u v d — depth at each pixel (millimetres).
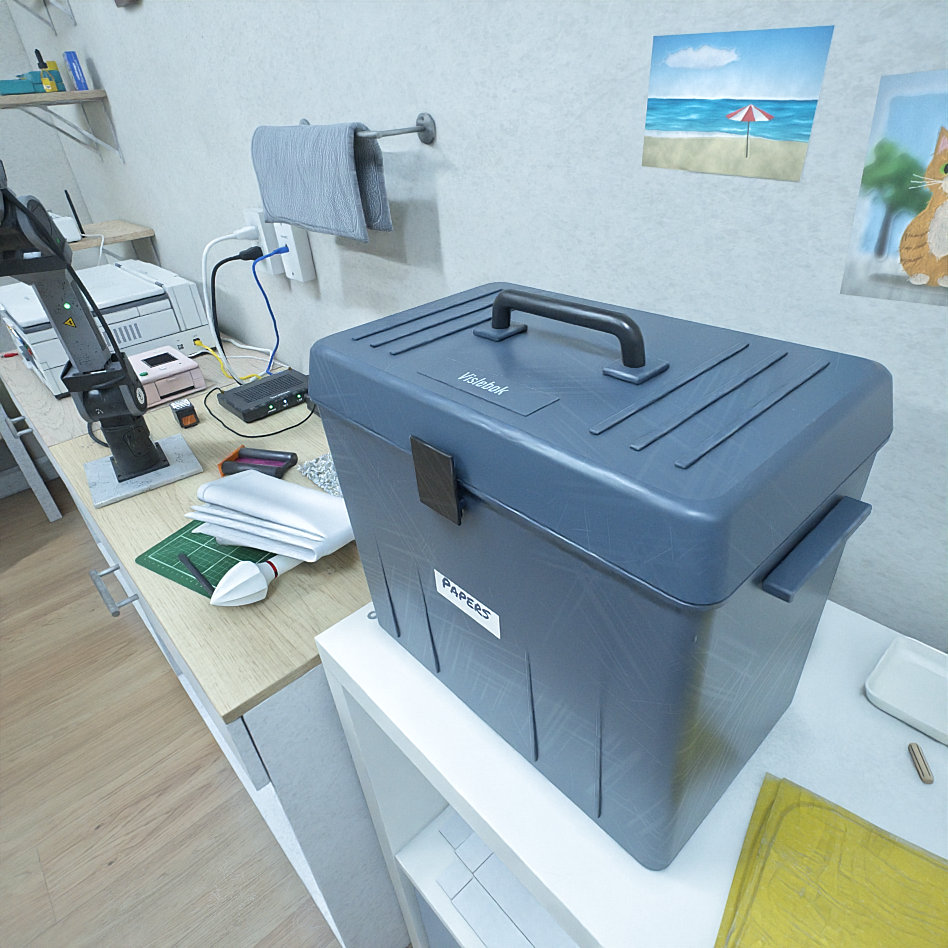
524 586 370
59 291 848
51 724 1487
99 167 1952
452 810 840
